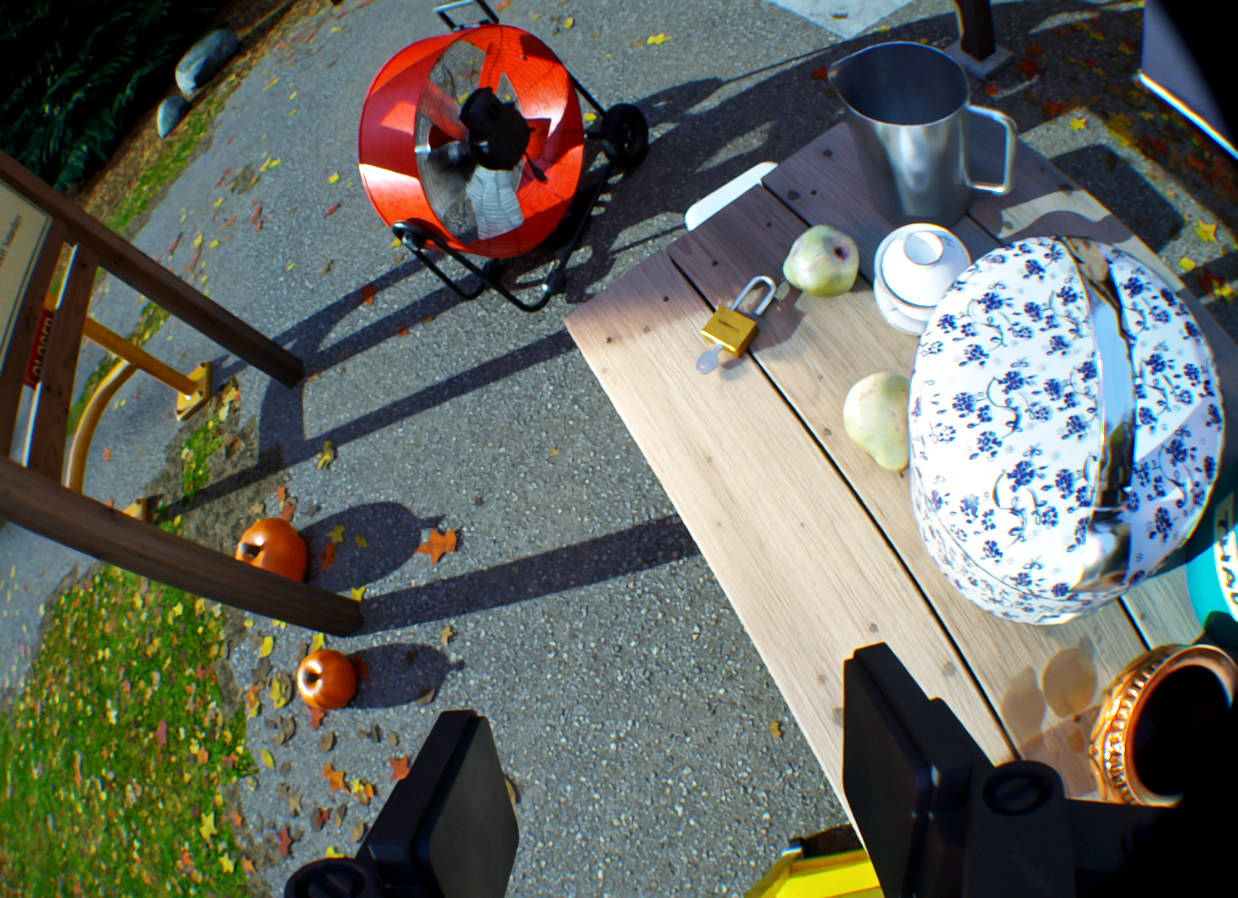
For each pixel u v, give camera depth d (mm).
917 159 522
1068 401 297
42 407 1249
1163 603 355
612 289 802
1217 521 288
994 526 310
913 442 386
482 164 1720
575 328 806
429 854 70
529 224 1989
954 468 335
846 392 603
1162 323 271
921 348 380
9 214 1388
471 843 85
